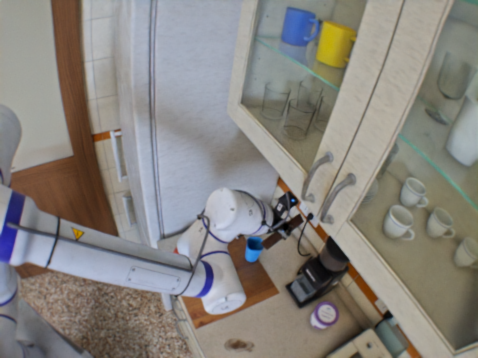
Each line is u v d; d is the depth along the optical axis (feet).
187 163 3.119
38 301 4.990
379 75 1.215
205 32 2.188
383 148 1.299
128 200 5.670
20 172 3.750
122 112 3.550
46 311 4.888
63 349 2.337
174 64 2.263
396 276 1.375
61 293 5.341
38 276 5.449
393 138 1.244
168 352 4.999
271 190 4.311
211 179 3.490
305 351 2.816
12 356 1.710
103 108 4.094
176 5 1.897
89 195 4.907
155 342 5.105
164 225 3.638
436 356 1.115
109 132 4.438
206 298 1.920
